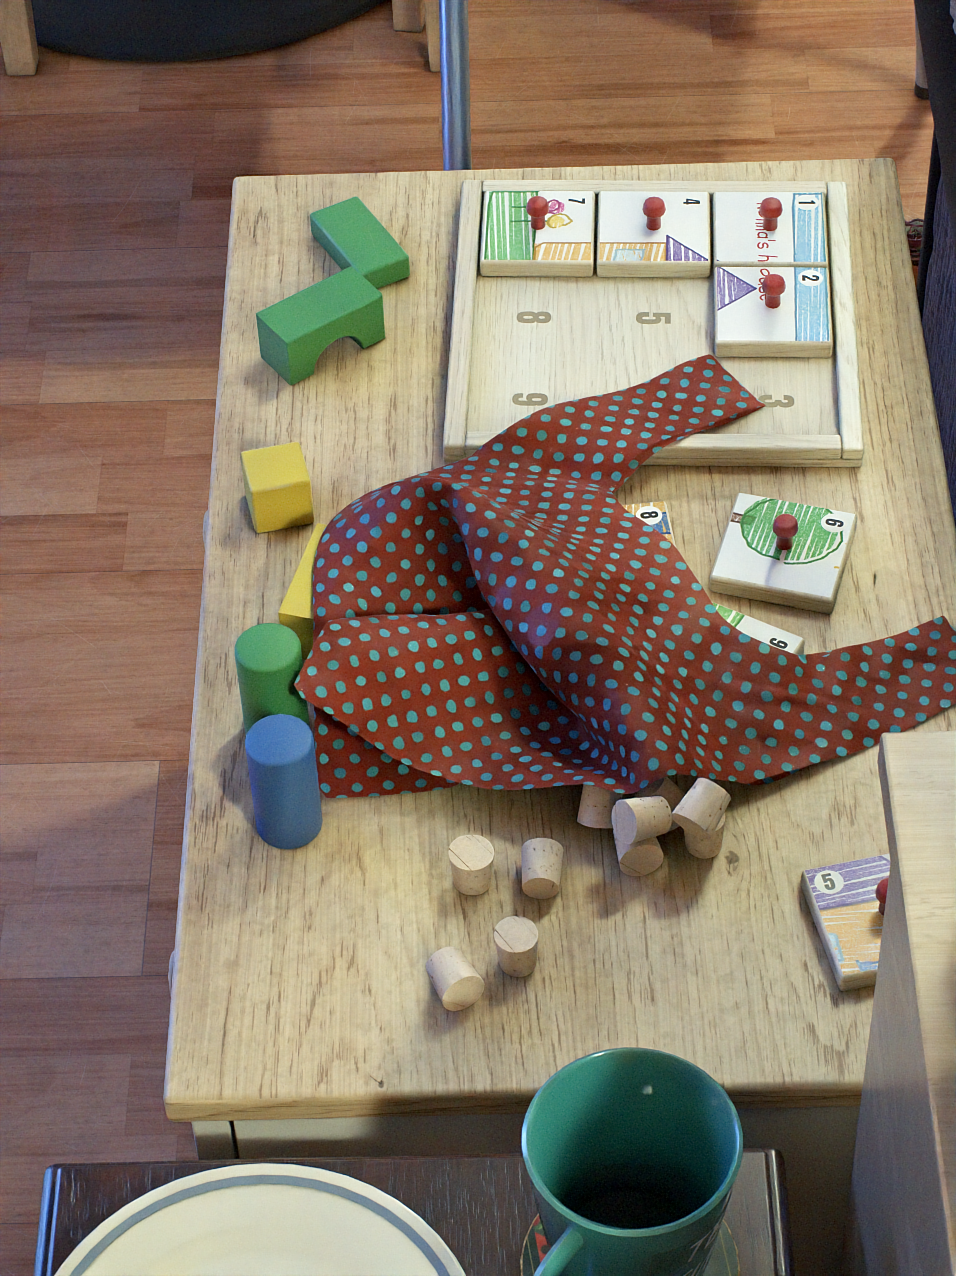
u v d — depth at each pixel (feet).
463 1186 4.221
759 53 8.735
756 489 5.183
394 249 5.571
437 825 4.692
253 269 5.628
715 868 4.616
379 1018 4.443
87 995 6.491
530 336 5.445
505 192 5.668
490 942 4.533
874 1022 4.016
